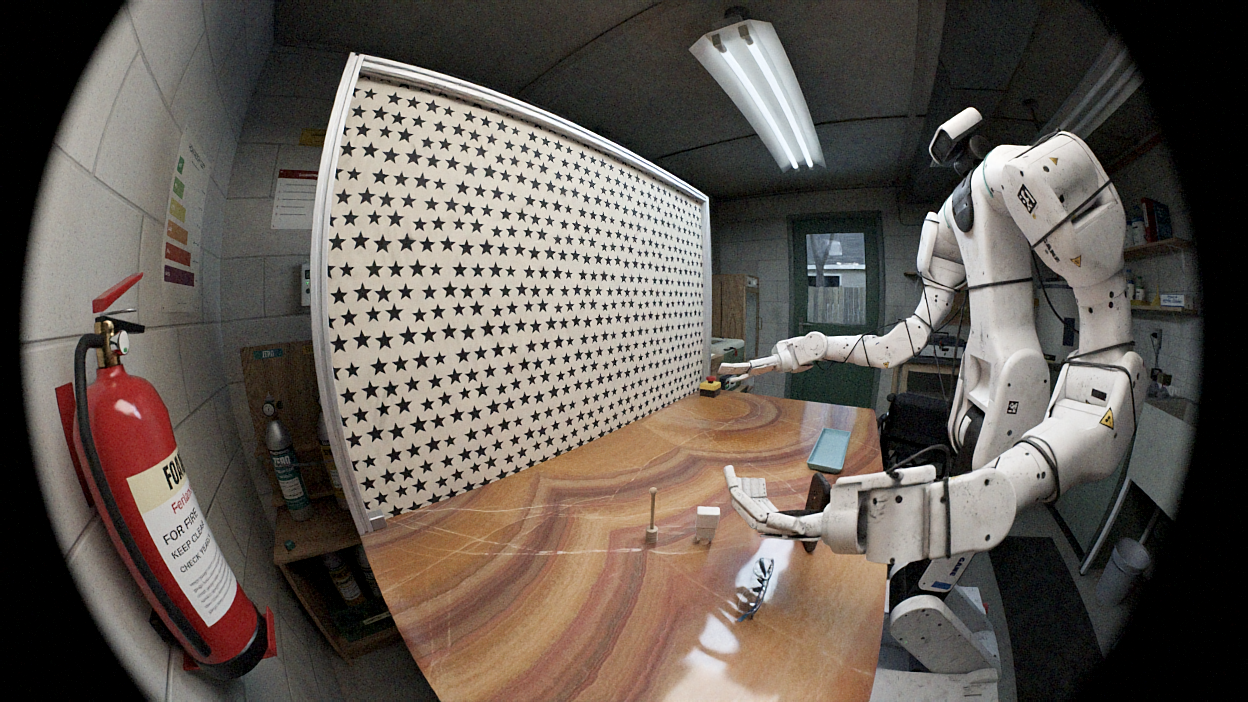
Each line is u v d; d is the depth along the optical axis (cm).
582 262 84.2
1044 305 97.8
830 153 174.3
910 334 57.1
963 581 62.5
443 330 57.2
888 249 209.4
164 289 23.0
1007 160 18.0
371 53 75.8
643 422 105.2
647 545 46.8
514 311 69.5
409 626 25.7
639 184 101.1
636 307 103.2
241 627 11.3
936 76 65.7
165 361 23.3
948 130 29.0
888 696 24.2
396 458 49.9
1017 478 13.6
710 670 22.6
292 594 52.5
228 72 25.7
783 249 274.7
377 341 47.4
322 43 58.7
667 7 75.6
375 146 42.3
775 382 291.7
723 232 313.2
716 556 42.6
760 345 299.6
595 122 166.0
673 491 63.4
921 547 17.4
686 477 68.9
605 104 146.5
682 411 114.7
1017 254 24.8
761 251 289.4
